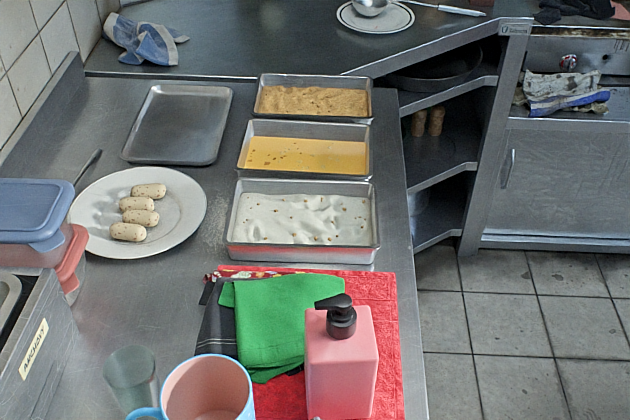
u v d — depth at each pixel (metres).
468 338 1.960
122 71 1.375
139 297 0.903
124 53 1.422
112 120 1.234
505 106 1.799
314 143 1.176
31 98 1.164
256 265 0.955
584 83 1.872
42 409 0.752
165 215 1.027
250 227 0.985
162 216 1.025
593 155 1.977
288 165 1.125
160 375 0.808
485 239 2.205
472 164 1.949
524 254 2.238
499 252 2.242
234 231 0.980
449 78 1.619
